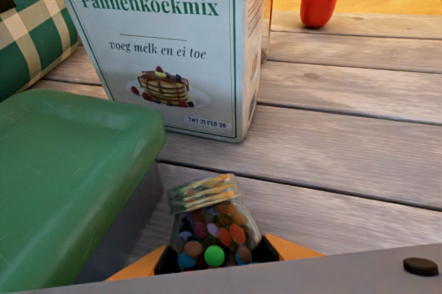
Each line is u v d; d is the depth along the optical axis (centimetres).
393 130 23.9
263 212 18.6
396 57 33.5
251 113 24.6
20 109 17.4
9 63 27.3
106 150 14.4
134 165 13.2
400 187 19.5
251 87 21.6
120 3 17.0
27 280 9.3
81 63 36.4
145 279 6.3
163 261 11.9
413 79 29.6
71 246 10.2
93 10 18.0
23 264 9.7
